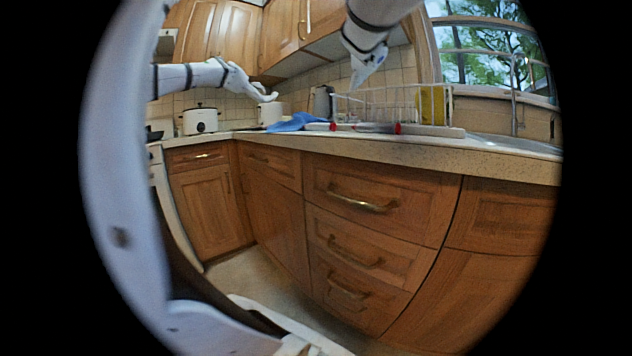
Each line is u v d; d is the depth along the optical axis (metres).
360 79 0.466
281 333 0.156
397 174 0.241
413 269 0.218
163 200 0.478
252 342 0.076
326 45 0.741
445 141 0.169
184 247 0.538
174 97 0.866
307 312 0.529
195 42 0.716
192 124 0.776
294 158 0.444
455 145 0.142
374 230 0.286
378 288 0.281
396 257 0.254
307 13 0.684
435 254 0.187
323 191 0.384
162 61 0.691
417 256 0.214
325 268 0.435
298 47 0.771
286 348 0.116
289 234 0.555
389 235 0.262
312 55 0.875
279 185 0.536
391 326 0.242
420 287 0.203
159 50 0.581
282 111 1.101
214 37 0.820
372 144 0.231
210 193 0.752
